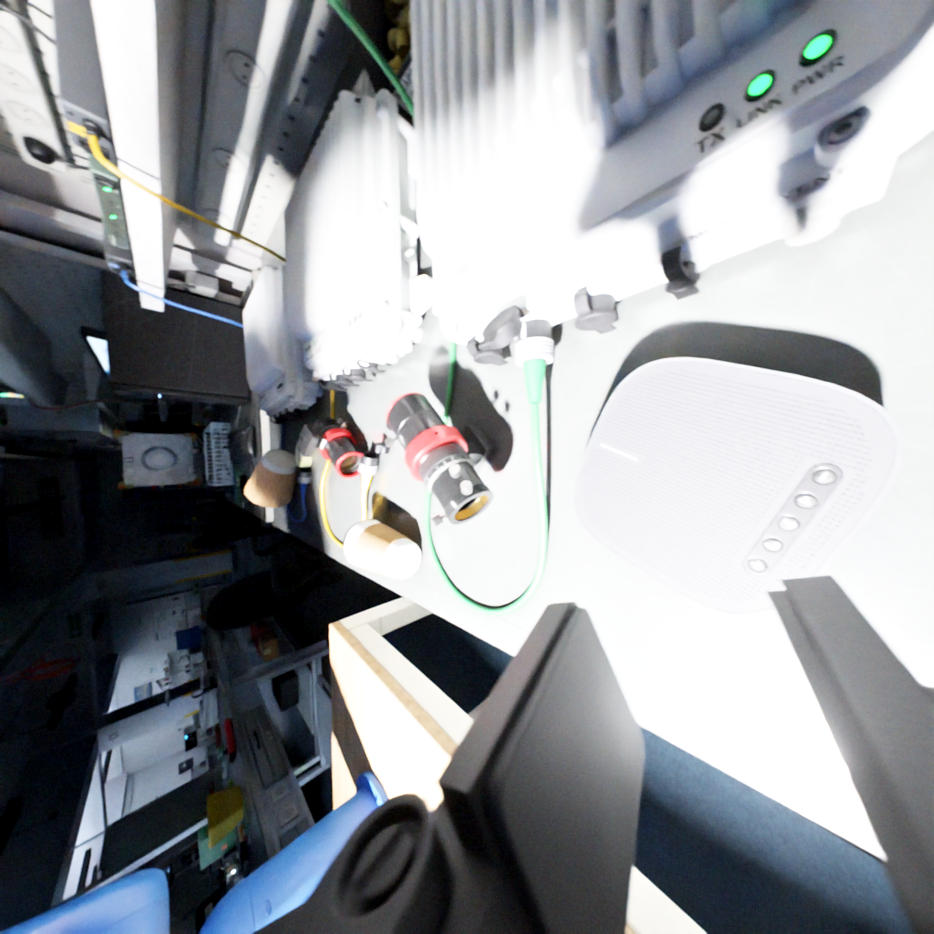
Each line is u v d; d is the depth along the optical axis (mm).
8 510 3602
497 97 172
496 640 313
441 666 1792
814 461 133
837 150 108
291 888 348
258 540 5471
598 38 135
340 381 464
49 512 5612
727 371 152
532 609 281
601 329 207
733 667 181
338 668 540
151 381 961
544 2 151
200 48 471
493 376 301
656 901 225
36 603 4414
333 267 350
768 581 145
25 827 4407
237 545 7306
